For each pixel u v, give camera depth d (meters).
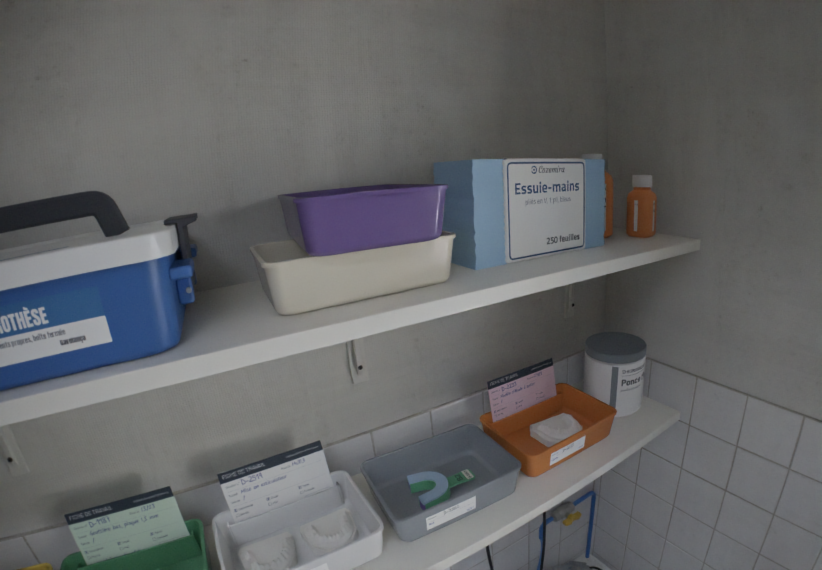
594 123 0.820
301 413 0.578
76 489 0.389
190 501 0.484
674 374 0.818
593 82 0.797
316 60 0.495
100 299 0.243
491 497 0.568
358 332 0.362
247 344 0.305
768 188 0.611
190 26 0.392
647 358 0.870
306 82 0.494
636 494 0.952
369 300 0.409
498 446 0.632
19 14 0.267
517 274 0.489
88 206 0.282
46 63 0.302
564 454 0.653
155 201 0.415
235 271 0.491
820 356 0.584
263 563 0.433
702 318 0.756
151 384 0.262
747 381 0.698
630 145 0.811
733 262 0.686
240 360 0.303
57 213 0.265
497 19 0.641
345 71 0.521
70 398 0.225
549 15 0.700
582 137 0.807
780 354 0.640
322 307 0.383
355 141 0.553
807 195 0.562
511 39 0.665
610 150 0.853
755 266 0.655
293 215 0.373
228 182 0.465
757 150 0.611
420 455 0.646
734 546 0.743
